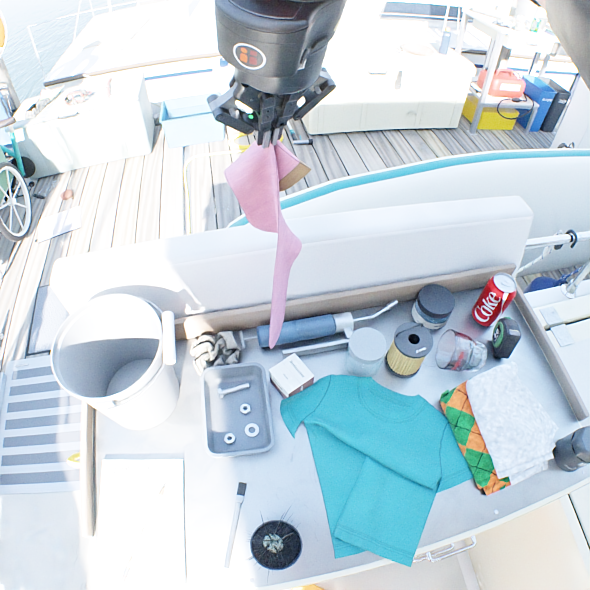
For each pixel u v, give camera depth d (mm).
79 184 2500
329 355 764
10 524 1218
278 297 612
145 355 737
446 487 603
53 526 1238
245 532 566
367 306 822
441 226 710
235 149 2698
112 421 673
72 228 2232
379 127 2802
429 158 2672
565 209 1492
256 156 441
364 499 589
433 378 733
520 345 773
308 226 690
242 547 551
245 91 314
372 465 623
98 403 507
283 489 611
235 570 529
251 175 459
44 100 2300
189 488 607
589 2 104
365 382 723
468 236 747
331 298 773
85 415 647
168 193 2404
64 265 637
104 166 2620
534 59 2881
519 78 2715
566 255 1800
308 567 533
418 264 787
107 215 2291
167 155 2672
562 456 598
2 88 2230
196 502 593
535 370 736
